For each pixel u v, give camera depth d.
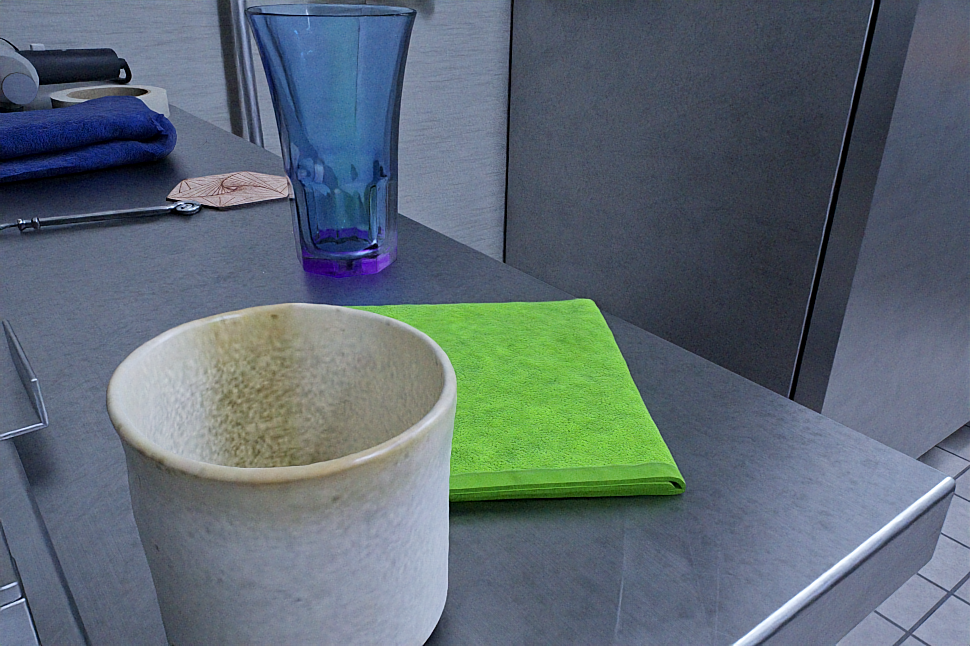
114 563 0.235
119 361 0.348
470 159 1.646
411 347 0.209
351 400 0.226
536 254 1.702
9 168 0.594
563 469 0.269
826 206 1.140
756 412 0.320
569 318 0.381
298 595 0.165
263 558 0.159
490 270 0.456
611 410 0.304
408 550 0.177
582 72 1.459
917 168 1.138
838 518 0.260
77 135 0.612
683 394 0.332
